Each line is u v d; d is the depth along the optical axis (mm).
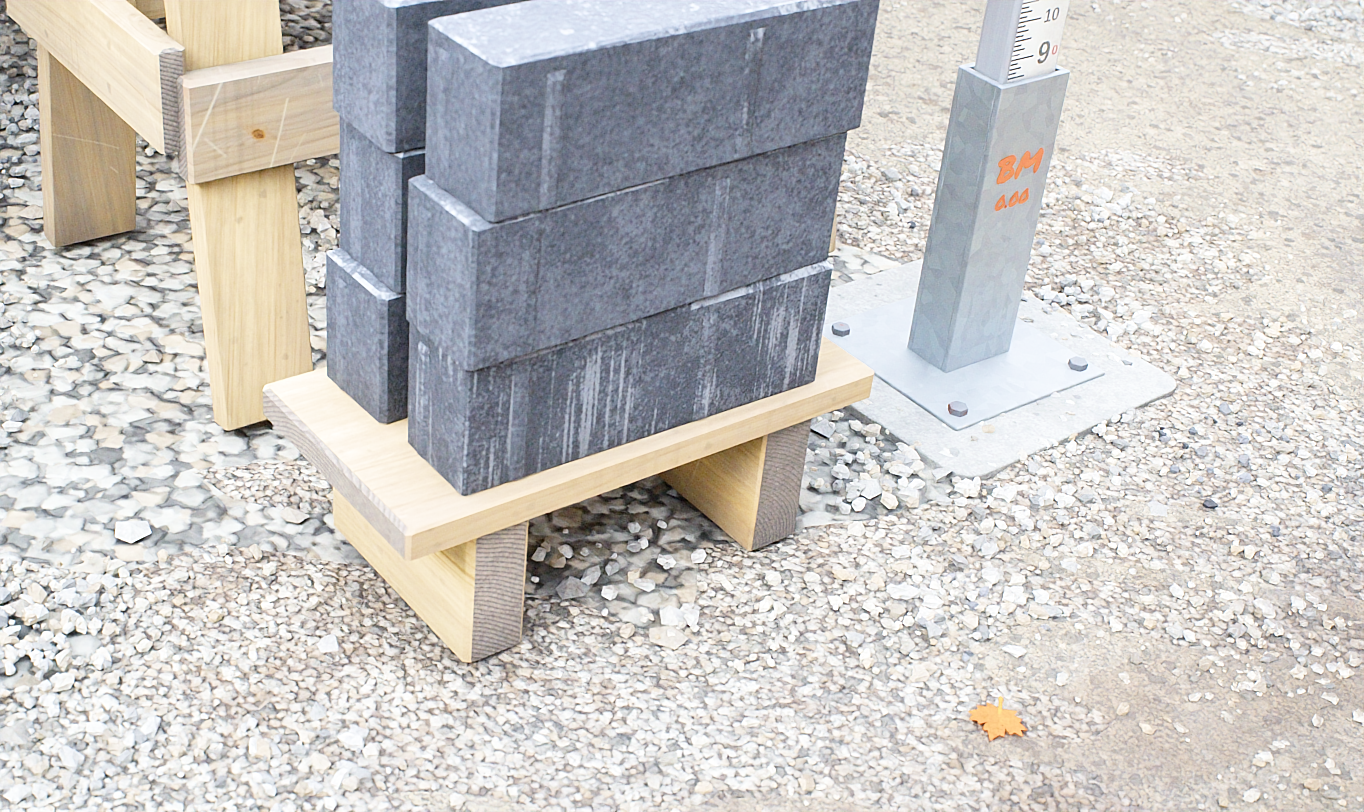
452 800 936
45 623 1033
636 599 1094
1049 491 1209
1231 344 1404
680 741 993
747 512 1124
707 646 1064
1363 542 1200
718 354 1035
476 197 885
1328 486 1245
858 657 1065
